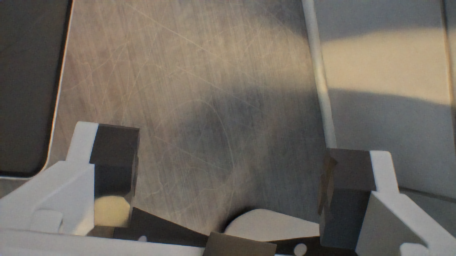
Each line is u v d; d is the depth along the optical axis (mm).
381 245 181
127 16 402
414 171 496
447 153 473
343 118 519
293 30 490
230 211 474
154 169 428
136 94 413
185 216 449
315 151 522
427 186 494
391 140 499
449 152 472
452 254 165
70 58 382
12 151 355
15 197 166
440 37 444
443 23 439
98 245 147
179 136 438
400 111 485
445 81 454
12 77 351
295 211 516
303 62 501
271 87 484
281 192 504
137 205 424
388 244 179
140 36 409
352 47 490
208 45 443
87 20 386
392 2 457
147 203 428
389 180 185
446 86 455
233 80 460
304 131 511
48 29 359
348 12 481
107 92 400
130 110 412
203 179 455
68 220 178
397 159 502
